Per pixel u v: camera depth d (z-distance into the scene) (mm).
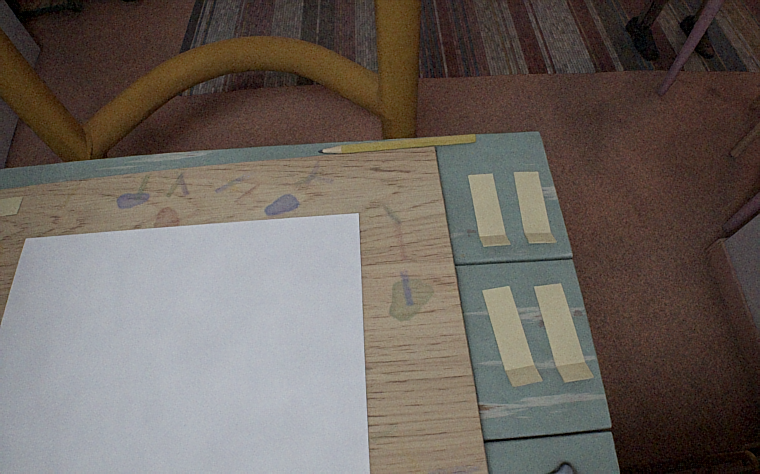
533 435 274
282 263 321
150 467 259
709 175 1303
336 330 297
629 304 1122
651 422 986
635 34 1561
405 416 272
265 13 1700
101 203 352
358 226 334
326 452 262
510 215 348
